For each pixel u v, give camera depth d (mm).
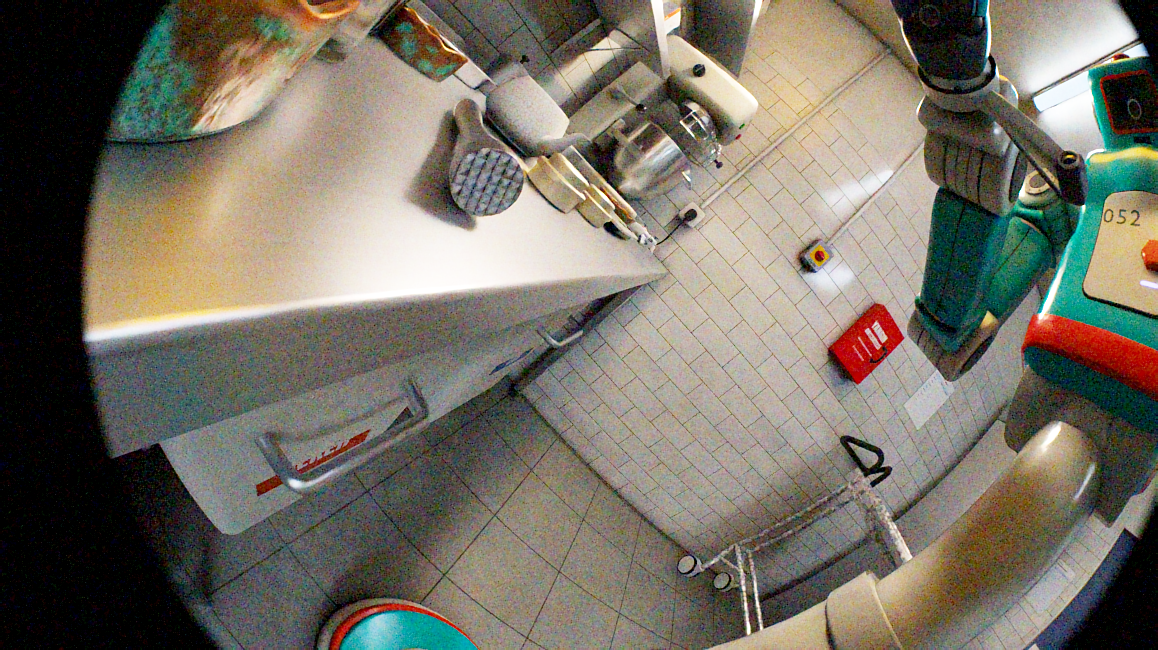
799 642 107
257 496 108
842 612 108
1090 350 67
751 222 1282
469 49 579
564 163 321
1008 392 1092
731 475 1355
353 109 100
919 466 1209
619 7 635
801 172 1237
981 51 59
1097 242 80
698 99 947
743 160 1270
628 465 1420
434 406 476
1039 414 101
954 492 994
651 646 739
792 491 1318
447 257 103
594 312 1395
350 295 56
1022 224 189
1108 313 59
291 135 57
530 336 513
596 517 1191
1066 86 304
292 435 122
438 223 112
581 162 938
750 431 1332
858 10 1051
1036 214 170
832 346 1244
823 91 1190
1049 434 83
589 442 1439
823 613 121
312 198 58
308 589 232
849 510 1278
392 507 590
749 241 1288
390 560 466
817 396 1282
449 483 807
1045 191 160
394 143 118
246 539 181
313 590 241
